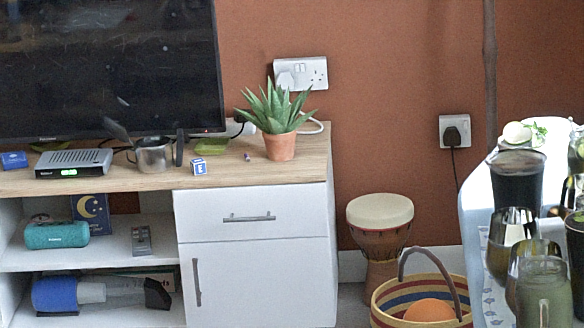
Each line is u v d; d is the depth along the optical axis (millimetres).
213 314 3943
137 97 3931
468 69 4102
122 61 3897
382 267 4130
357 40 4086
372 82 4128
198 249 3876
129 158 3986
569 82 4102
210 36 3862
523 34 4059
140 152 3854
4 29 3880
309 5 4057
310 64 4081
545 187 2591
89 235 4039
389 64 4107
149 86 3919
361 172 4226
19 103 3952
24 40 3888
